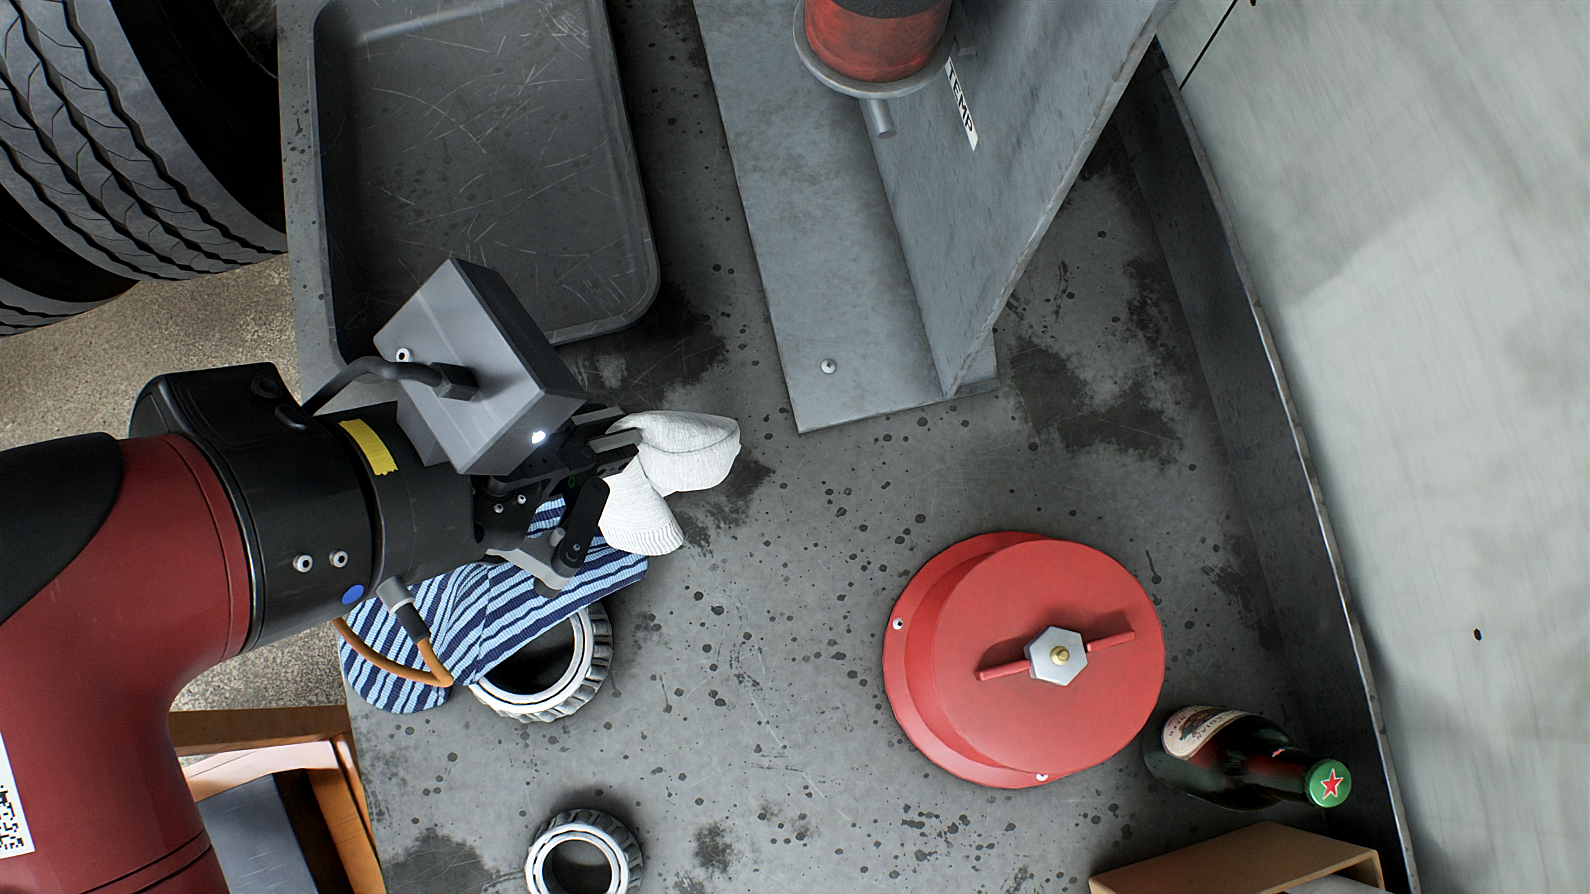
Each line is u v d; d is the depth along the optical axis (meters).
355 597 0.372
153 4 0.927
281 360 1.671
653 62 0.791
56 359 1.671
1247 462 0.697
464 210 0.760
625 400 0.731
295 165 0.772
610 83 0.734
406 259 0.751
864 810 0.670
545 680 0.687
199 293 1.698
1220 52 0.656
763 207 0.757
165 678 0.301
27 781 0.247
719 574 0.704
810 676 0.689
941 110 0.550
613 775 0.673
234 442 0.341
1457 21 0.426
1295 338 0.656
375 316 0.739
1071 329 0.744
